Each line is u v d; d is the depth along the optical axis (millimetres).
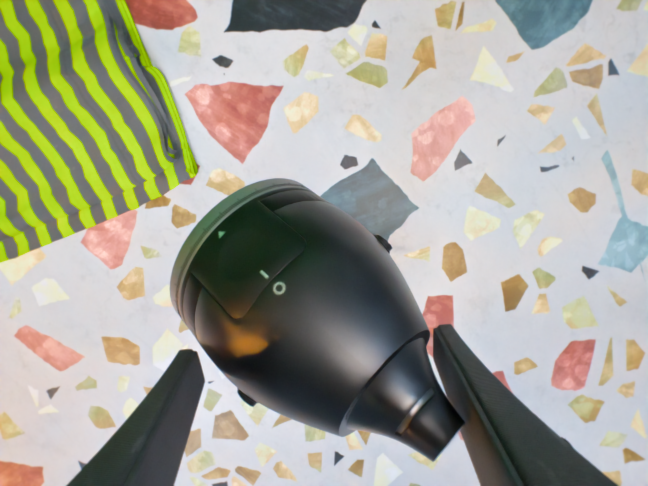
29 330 353
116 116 316
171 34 320
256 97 323
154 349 351
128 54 298
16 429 364
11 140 313
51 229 337
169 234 339
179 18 318
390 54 316
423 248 333
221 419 356
